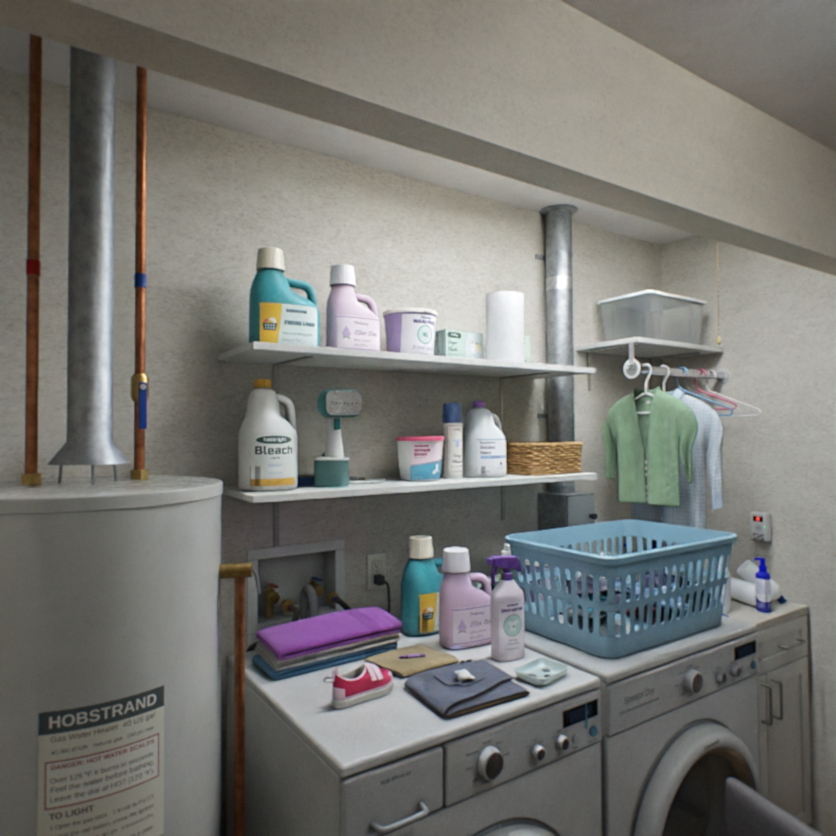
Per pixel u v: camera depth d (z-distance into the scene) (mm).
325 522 1912
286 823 1283
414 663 1521
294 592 1935
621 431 2424
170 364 1669
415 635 1764
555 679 1448
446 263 2202
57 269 1526
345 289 1770
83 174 1237
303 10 934
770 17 1309
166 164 1677
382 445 2034
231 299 1766
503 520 2320
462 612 1663
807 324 2381
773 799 2178
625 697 1512
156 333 1651
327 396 1620
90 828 1022
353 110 1021
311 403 1896
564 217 2399
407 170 2063
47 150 1521
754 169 1665
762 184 1687
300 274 1887
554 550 1679
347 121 1057
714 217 1549
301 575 1950
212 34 856
